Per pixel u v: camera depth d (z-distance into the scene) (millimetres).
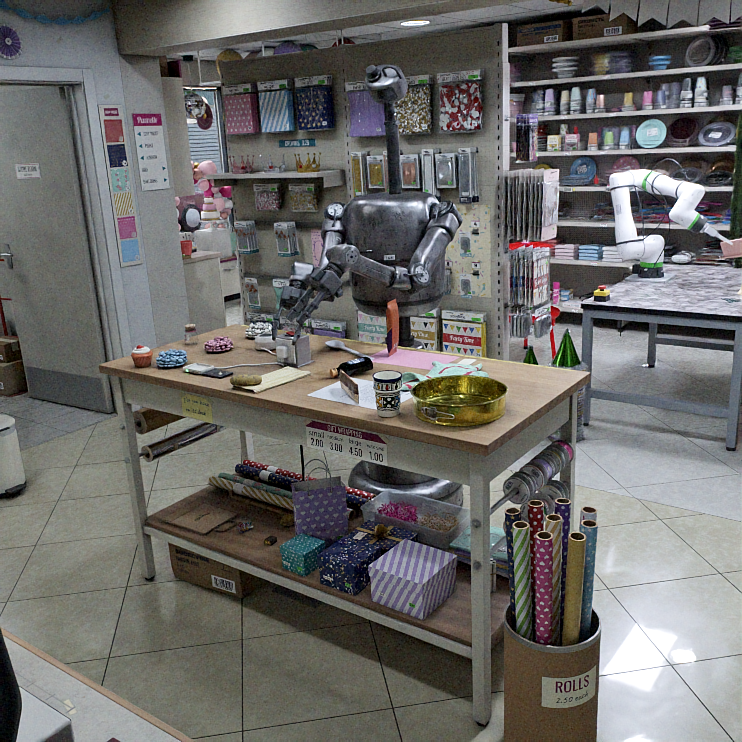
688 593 2878
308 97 4586
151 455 3055
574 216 6911
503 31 3897
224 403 2594
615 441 4279
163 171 5027
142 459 4363
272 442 4512
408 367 2665
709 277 4837
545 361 5791
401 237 3092
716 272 4981
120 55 4670
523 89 6952
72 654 2710
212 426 3291
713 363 5543
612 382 5249
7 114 4851
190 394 2687
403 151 4397
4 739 408
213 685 2520
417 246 3112
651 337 5458
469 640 2258
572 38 6270
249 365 2771
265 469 3390
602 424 4529
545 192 3939
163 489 3973
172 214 5135
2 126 4907
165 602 2990
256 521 3026
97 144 4610
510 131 7051
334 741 2261
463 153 4064
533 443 2317
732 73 5907
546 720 2025
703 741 2193
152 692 2502
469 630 2303
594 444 4253
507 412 2198
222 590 3030
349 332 4974
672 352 5853
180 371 2755
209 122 8453
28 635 2829
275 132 4900
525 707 2047
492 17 6259
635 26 6066
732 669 2472
